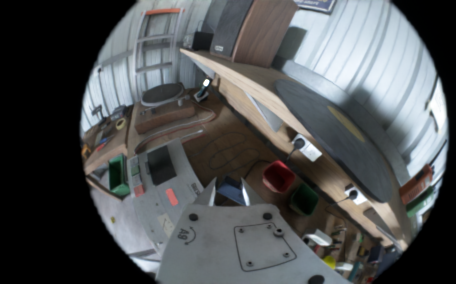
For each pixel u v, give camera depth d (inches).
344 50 8.61
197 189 7.97
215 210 2.06
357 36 6.02
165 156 8.91
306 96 5.56
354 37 6.43
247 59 8.28
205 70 22.29
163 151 9.03
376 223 5.09
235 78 5.10
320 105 5.44
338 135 3.13
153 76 19.95
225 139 18.14
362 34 5.23
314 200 13.08
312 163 15.73
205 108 22.19
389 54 3.73
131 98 15.57
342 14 5.06
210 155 14.74
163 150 8.97
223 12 5.42
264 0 3.60
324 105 6.14
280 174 16.52
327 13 6.45
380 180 2.25
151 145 10.48
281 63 13.37
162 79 24.59
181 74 29.73
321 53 11.64
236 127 21.46
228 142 17.92
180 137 14.38
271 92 4.06
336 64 10.44
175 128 15.03
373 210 7.78
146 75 17.39
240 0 3.80
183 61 26.44
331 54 10.19
